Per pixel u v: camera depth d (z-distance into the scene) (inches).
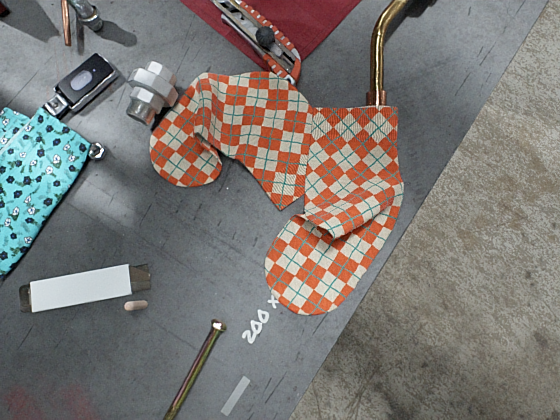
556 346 47.01
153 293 16.01
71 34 18.23
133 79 15.66
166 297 15.96
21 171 16.70
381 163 16.27
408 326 47.93
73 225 16.61
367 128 16.15
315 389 46.98
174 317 15.81
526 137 51.69
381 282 48.96
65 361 15.64
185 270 16.13
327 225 14.55
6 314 16.04
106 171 16.99
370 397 46.64
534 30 54.36
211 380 15.34
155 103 16.12
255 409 15.10
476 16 17.76
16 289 16.21
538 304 47.92
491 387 46.42
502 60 17.34
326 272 15.78
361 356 47.49
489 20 17.70
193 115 17.16
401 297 48.57
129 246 16.38
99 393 15.38
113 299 16.01
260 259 16.12
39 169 16.68
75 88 17.13
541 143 51.48
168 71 16.23
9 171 16.75
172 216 16.55
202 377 15.37
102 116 17.45
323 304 15.58
